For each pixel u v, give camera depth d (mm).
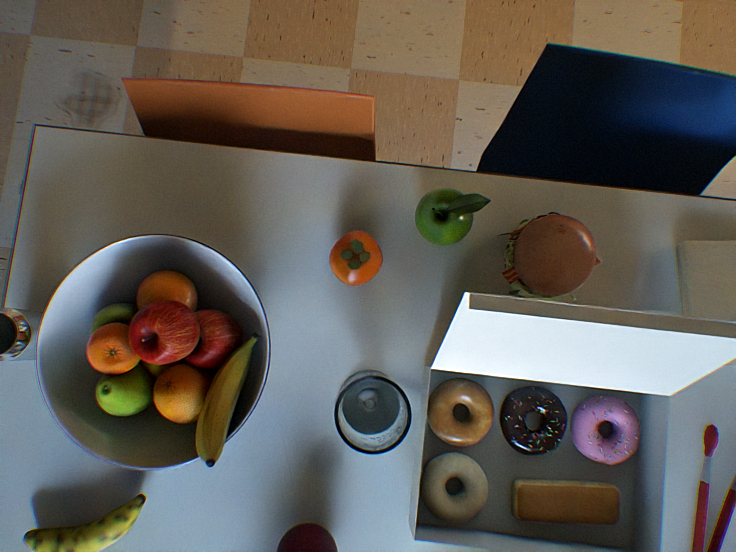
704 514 753
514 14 1634
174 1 1644
